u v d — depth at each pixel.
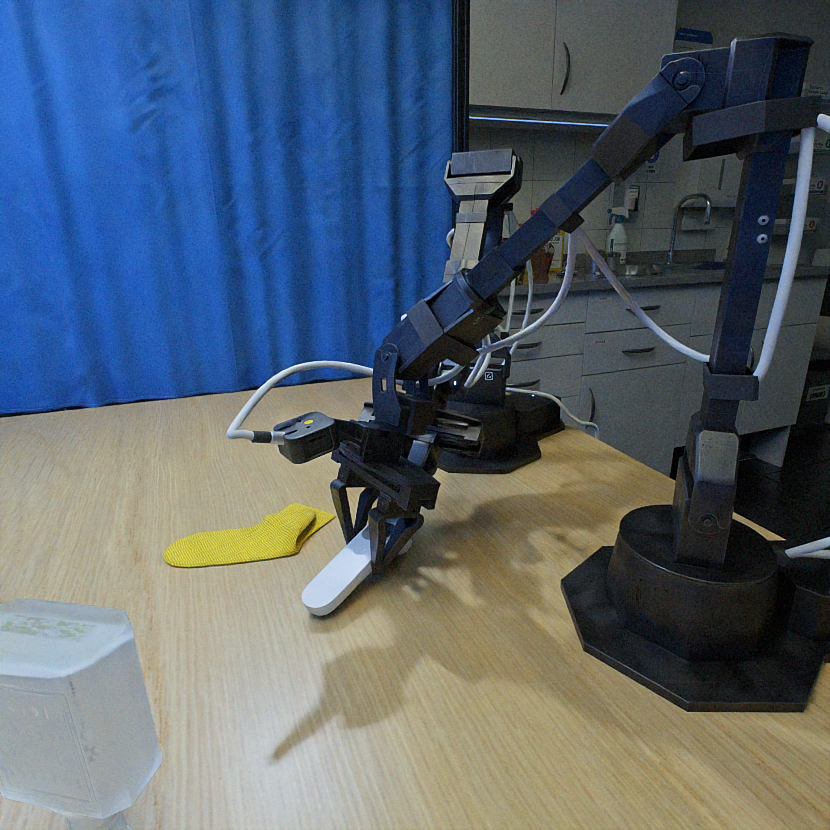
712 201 2.385
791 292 2.096
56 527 0.657
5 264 1.019
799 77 0.325
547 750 0.362
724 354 0.389
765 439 2.471
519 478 0.762
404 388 0.546
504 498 0.706
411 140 1.209
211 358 1.197
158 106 1.029
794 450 2.603
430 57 1.174
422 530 0.633
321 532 0.634
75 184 1.027
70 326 1.079
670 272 1.987
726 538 0.405
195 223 1.111
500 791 0.336
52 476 0.801
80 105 0.987
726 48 0.319
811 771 0.344
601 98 1.842
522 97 1.744
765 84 0.313
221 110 1.074
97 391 1.130
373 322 1.311
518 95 1.737
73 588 0.541
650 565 0.428
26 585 0.547
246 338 1.222
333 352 1.287
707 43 2.293
